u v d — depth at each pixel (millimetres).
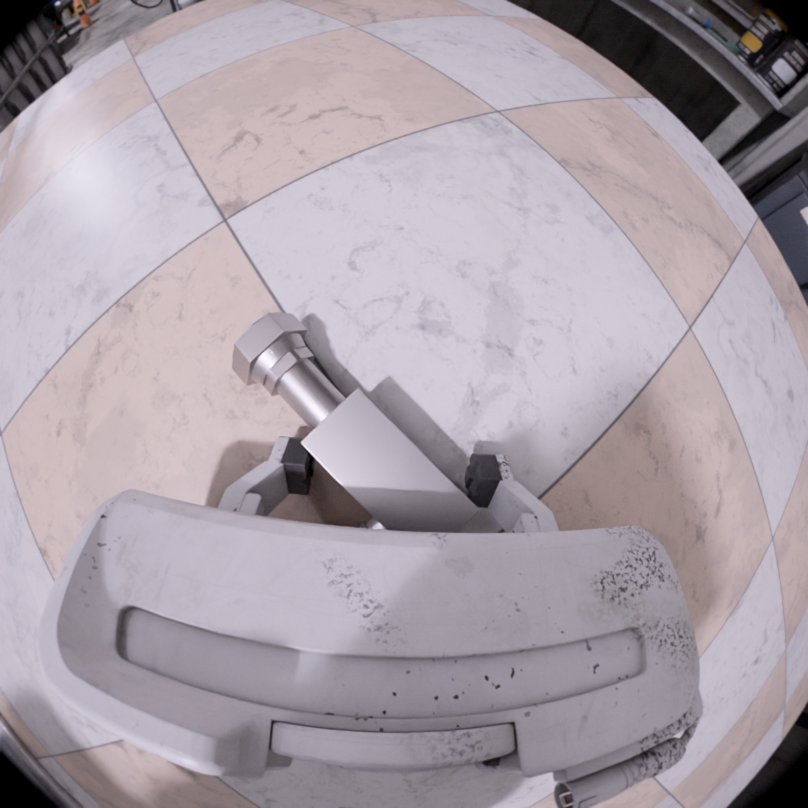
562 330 173
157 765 97
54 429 131
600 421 167
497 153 193
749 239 233
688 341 186
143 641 54
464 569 86
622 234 194
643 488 164
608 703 52
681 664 57
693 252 205
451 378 161
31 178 153
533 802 118
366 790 115
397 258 169
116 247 153
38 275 143
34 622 103
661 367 179
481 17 254
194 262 157
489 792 120
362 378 157
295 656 63
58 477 127
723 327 196
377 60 205
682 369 181
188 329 151
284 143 177
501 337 168
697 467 171
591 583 83
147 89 181
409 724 51
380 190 176
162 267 155
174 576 69
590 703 53
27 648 96
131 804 75
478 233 177
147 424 141
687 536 163
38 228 147
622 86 256
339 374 156
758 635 157
